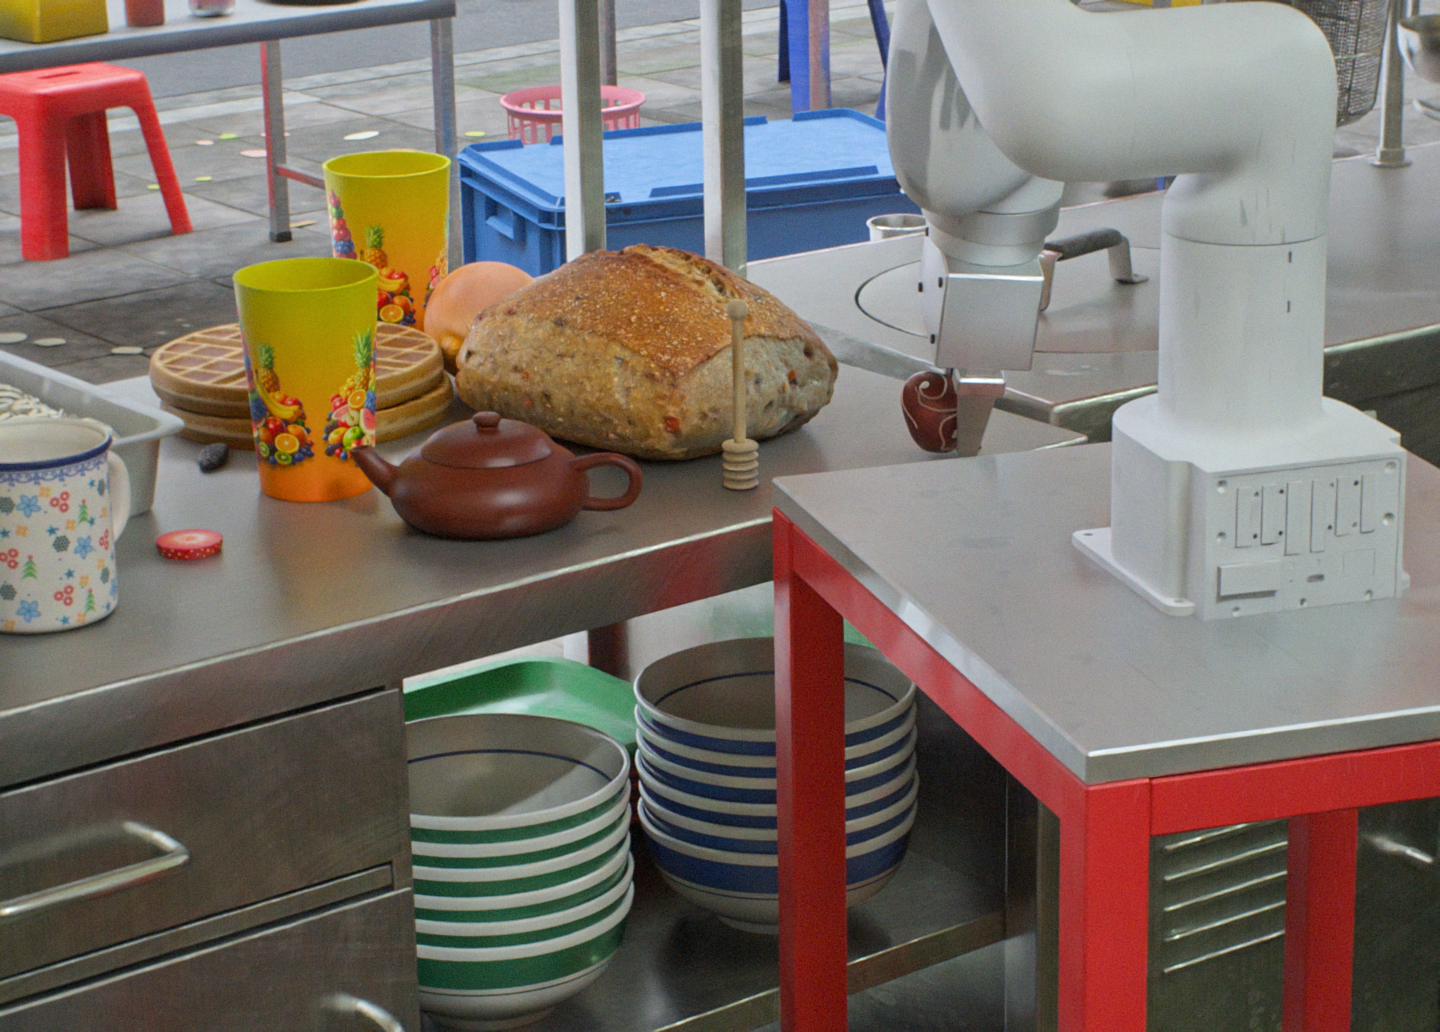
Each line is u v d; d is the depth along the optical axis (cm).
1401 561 182.5
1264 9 178.7
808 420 225.2
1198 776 165.8
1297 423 182.9
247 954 193.7
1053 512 196.9
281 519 209.3
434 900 210.3
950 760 237.9
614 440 217.9
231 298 563.6
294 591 197.2
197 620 192.9
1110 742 164.6
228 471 218.3
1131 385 234.0
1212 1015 251.9
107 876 183.0
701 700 235.9
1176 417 183.8
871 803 225.4
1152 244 270.2
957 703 179.2
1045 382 234.9
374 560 202.0
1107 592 184.3
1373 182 289.0
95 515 190.7
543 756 224.2
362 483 213.5
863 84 719.3
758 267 264.8
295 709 192.8
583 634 263.4
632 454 218.6
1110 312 251.3
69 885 181.9
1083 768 164.0
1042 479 202.6
